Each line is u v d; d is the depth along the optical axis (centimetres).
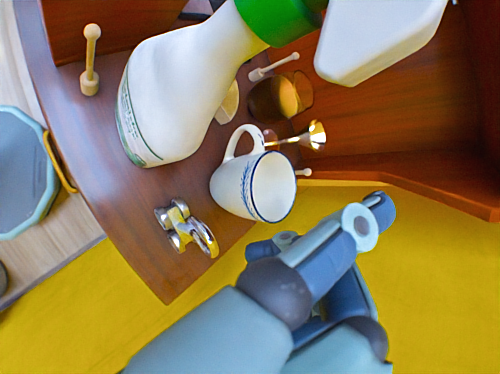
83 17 10.3
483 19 9.5
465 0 11.3
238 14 5.6
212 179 26.4
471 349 8.1
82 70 15.9
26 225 44.6
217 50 7.2
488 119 14.8
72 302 36.6
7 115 39.3
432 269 17.8
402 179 23.2
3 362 16.6
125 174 20.0
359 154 36.2
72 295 39.8
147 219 21.7
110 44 16.1
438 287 15.4
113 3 10.8
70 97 15.3
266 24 5.3
